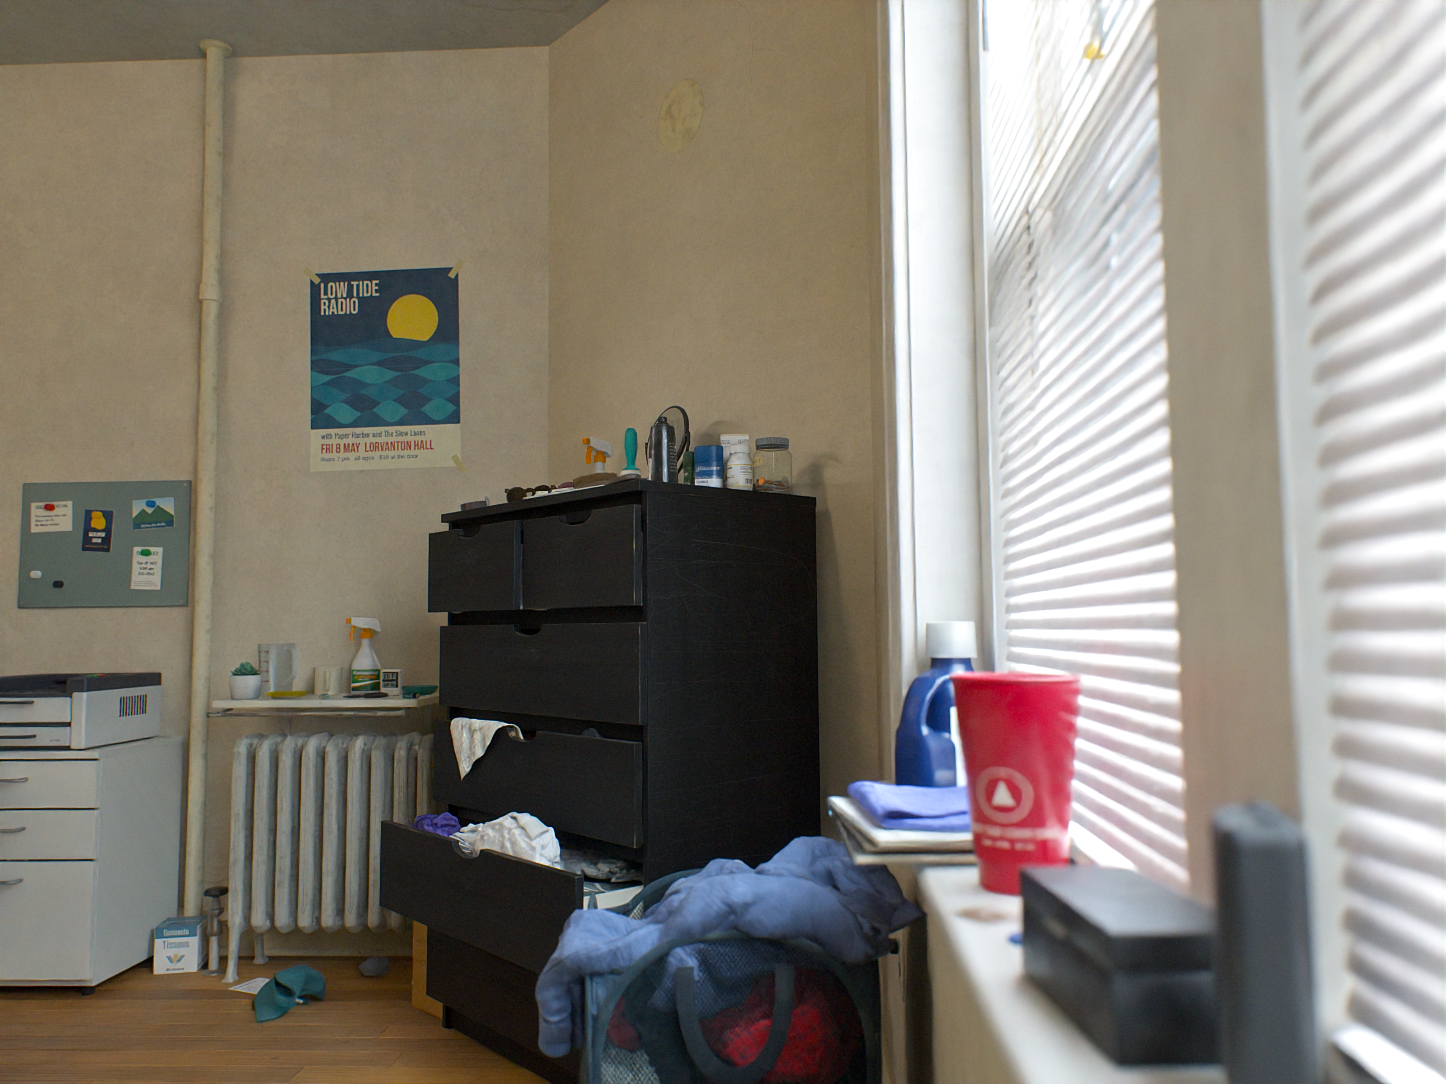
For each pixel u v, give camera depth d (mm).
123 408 3397
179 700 3316
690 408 2800
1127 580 916
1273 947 483
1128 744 895
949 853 1033
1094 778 999
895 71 1565
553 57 3372
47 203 3464
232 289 3403
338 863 3040
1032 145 1468
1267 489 588
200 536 3258
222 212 3424
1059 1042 598
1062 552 1121
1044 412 1168
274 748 3053
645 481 2091
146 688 3190
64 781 2890
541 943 2007
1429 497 472
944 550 1501
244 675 3053
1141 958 565
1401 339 484
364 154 3409
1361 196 576
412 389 3339
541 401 3313
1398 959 493
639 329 2980
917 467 1512
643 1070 1348
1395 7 486
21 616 3368
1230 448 637
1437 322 457
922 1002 1509
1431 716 466
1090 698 996
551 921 1985
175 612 3338
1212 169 660
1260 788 603
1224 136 642
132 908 3029
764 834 2235
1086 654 1038
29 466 3402
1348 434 537
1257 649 604
